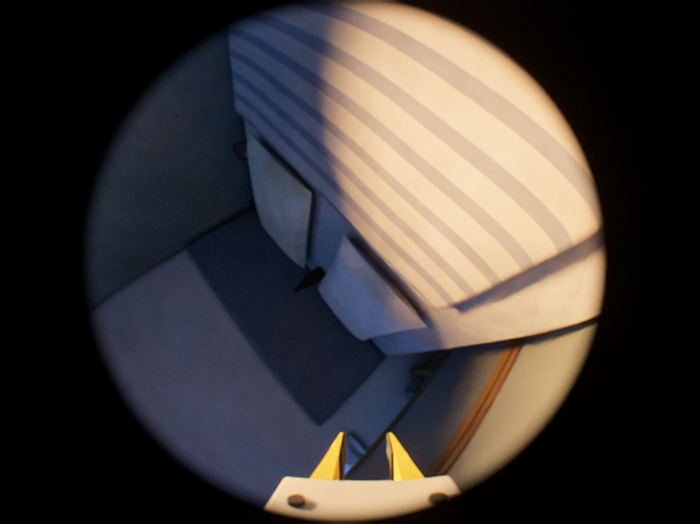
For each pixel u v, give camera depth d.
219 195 1.343
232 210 1.533
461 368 0.956
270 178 0.906
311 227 1.126
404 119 0.376
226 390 1.193
